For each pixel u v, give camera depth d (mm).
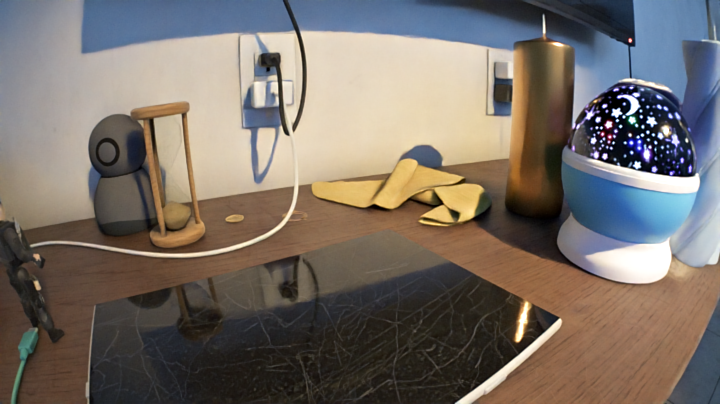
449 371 146
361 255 259
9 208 289
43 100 285
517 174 343
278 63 357
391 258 254
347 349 164
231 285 217
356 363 154
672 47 974
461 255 273
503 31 549
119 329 161
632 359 140
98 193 290
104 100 327
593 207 220
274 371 147
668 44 944
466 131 571
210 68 377
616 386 126
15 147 278
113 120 283
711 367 575
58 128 306
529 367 152
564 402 125
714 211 197
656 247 202
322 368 150
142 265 251
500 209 370
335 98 459
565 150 253
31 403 96
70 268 233
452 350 160
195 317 182
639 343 150
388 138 511
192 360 148
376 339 171
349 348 164
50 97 290
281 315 189
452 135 560
